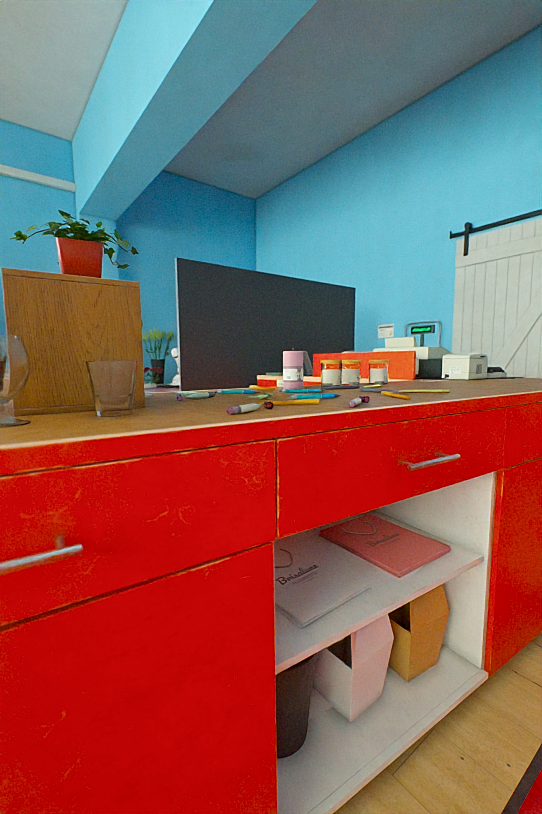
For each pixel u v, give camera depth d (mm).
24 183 4293
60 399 697
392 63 3404
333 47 3226
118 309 738
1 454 406
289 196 5521
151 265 5242
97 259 758
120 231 4959
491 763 925
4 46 3184
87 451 452
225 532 565
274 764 662
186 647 547
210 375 2867
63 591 451
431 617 1052
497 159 3340
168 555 519
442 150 3716
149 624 513
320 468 658
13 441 440
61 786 470
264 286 3094
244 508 580
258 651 620
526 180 3180
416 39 3154
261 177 5459
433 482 847
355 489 711
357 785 797
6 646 424
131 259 5073
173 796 558
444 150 3701
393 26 3030
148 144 3136
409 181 4016
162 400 933
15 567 384
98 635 478
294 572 969
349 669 896
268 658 633
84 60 3338
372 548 1083
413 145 3951
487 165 3407
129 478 481
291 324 3299
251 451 578
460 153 3584
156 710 530
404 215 4091
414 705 982
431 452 832
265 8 1947
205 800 589
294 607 828
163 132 2976
